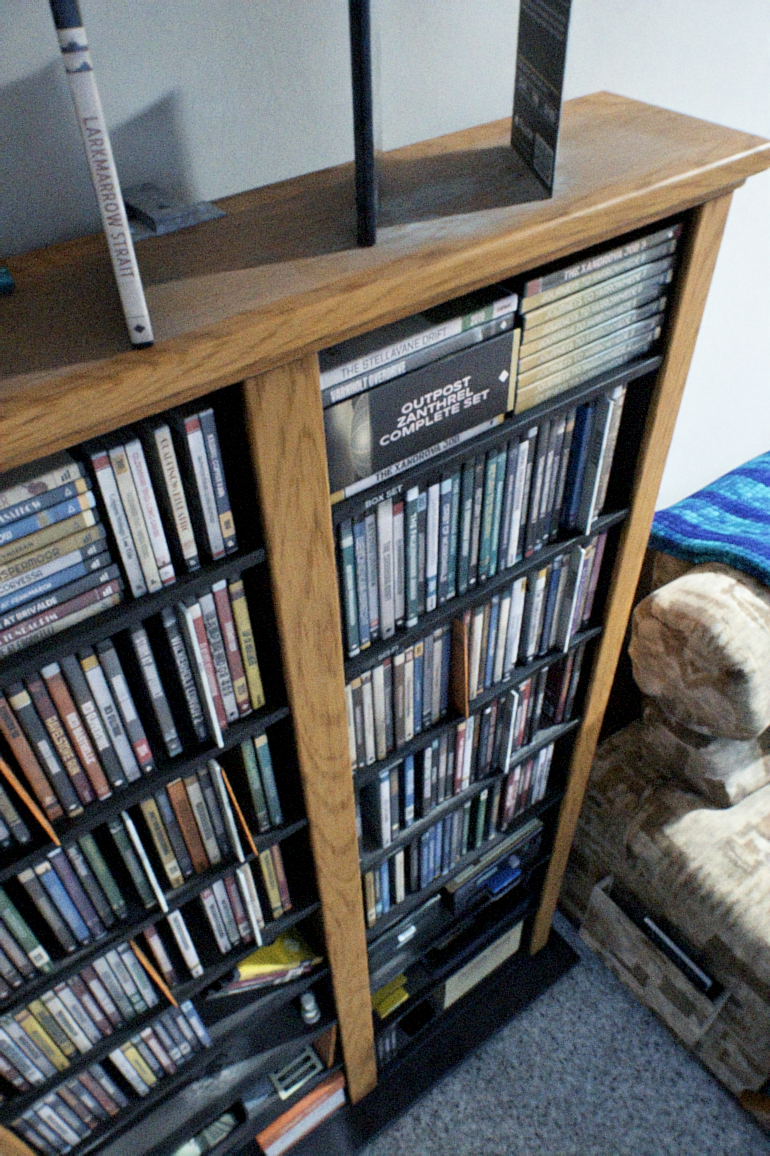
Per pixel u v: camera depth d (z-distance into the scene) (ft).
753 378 4.717
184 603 2.146
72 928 2.616
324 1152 5.136
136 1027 3.143
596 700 4.035
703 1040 5.123
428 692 3.134
